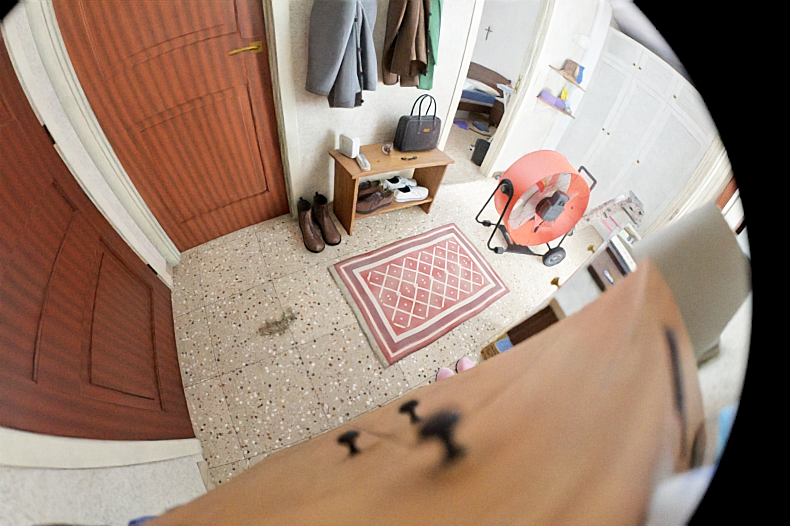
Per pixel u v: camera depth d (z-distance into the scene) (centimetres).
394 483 12.1
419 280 125.5
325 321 115.1
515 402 13.2
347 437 26.3
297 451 55.1
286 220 148.4
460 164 192.4
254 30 53.7
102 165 64.6
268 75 73.7
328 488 16.4
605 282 31.5
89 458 30.6
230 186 116.1
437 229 144.2
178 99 66.1
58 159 39.2
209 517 15.3
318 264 131.2
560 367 12.3
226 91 73.5
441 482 9.2
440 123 102.2
